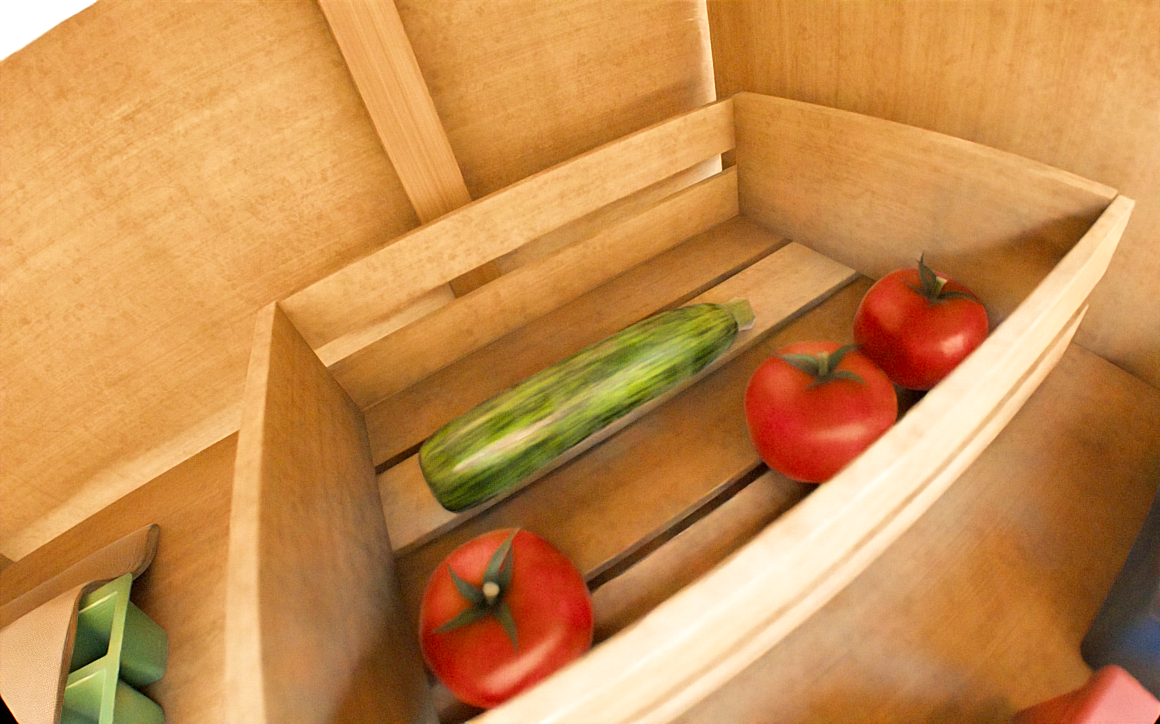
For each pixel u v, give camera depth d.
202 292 0.324
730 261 0.345
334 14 0.251
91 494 0.342
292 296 0.253
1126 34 0.137
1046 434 0.192
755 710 0.150
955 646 0.145
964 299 0.198
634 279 0.356
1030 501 0.173
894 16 0.232
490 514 0.233
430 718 0.158
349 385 0.298
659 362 0.240
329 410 0.249
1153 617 0.093
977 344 0.191
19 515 0.309
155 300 0.308
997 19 0.185
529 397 0.227
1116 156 0.165
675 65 0.419
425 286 0.290
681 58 0.417
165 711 0.183
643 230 0.350
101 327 0.293
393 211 0.369
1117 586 0.128
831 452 0.176
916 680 0.141
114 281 0.285
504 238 0.300
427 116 0.311
